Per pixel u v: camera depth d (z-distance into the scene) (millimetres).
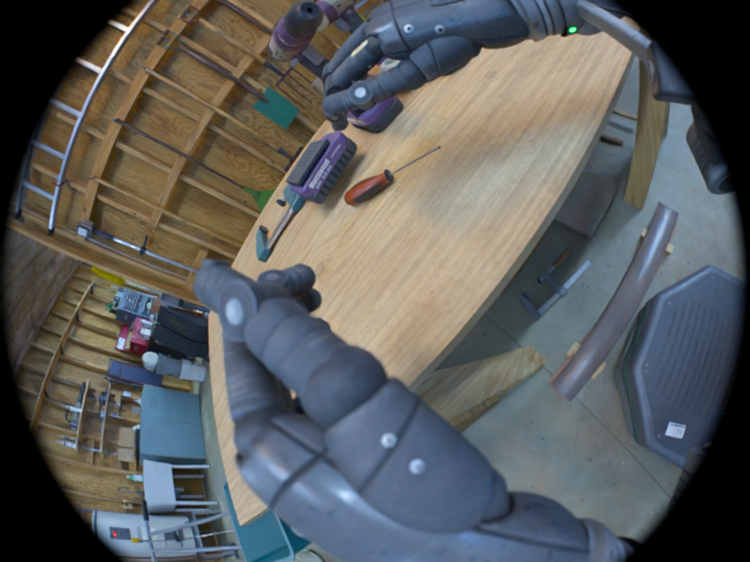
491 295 186
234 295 62
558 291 743
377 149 362
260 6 952
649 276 489
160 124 1125
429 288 222
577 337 668
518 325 826
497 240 191
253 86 1270
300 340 56
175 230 1520
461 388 401
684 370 272
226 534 1635
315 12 166
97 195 1029
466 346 936
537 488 562
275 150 1683
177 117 1168
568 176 160
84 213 994
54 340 1858
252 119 1461
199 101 1095
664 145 504
